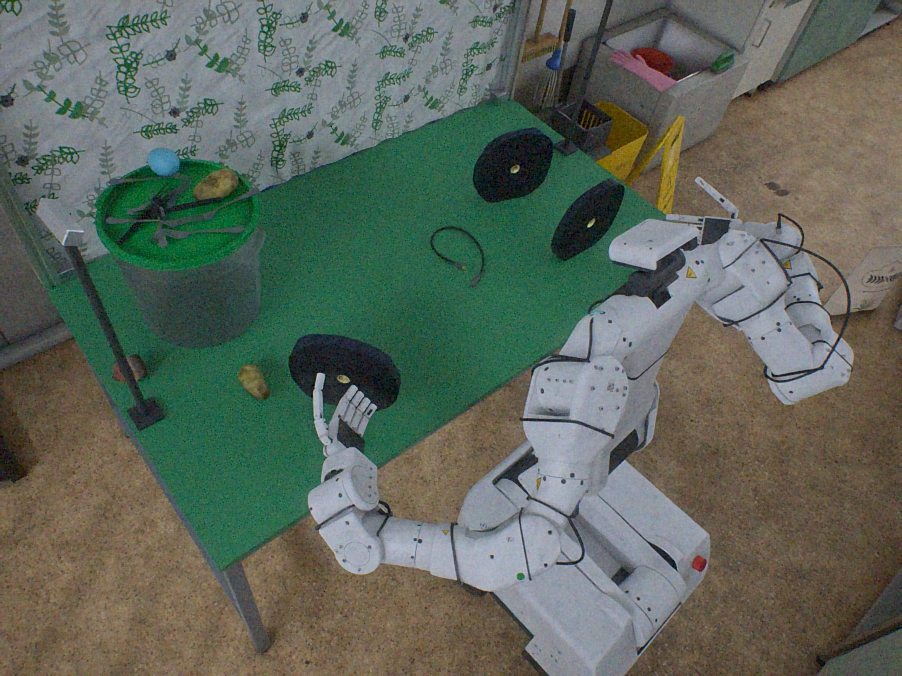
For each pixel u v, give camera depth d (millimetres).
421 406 1602
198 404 1544
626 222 2069
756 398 2655
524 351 1731
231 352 1637
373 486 1186
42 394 2346
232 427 1518
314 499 1162
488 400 2521
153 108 1596
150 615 1959
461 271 1876
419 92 2136
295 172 2033
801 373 1340
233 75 1675
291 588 2045
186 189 1522
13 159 1469
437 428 1587
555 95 2942
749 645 2084
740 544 2281
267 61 1709
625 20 3449
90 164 1588
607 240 2012
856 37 4277
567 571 1776
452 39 2077
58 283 1695
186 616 1968
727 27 3407
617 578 1945
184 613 1972
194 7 1503
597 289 1888
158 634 1932
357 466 1177
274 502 1424
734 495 2389
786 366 1345
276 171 1973
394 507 2233
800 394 1362
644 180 3402
